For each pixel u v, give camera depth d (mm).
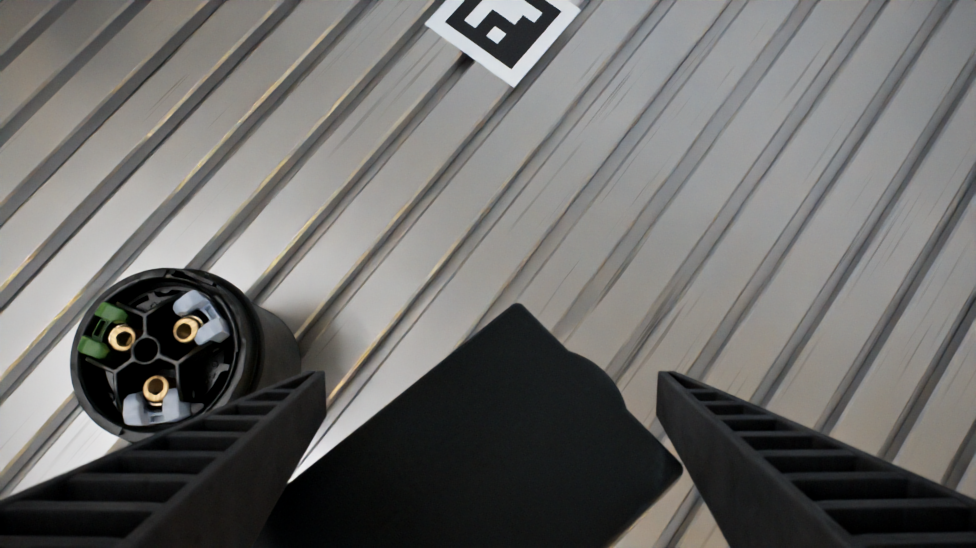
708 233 365
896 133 371
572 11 380
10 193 342
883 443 331
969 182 379
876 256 353
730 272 348
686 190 357
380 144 358
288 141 355
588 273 345
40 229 338
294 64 366
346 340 331
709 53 377
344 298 348
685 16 382
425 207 362
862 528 89
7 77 357
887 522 89
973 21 390
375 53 369
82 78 358
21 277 337
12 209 349
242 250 340
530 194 353
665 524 317
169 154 350
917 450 330
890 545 79
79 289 332
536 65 384
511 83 368
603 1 382
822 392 335
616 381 342
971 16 391
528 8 379
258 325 263
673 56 376
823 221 357
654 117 380
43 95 361
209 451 109
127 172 356
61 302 330
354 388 338
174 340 259
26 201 342
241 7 372
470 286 340
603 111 366
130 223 341
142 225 341
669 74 374
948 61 383
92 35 365
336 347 330
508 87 368
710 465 127
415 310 348
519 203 352
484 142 359
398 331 346
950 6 397
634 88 370
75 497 97
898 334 344
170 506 88
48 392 320
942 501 91
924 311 347
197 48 365
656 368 335
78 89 357
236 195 347
